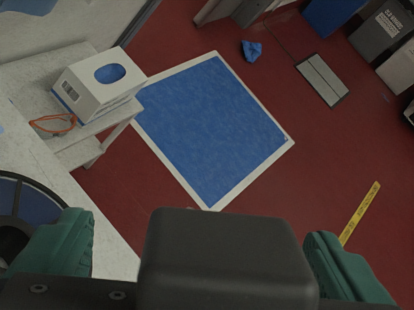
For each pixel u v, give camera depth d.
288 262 0.106
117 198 2.124
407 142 4.156
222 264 0.102
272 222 0.127
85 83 1.607
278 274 0.101
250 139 2.894
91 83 1.623
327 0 4.134
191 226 0.119
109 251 0.800
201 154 2.577
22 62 1.677
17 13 1.463
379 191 3.451
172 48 2.931
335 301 0.142
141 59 2.711
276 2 3.645
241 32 3.511
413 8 4.256
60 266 0.167
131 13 2.025
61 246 0.181
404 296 2.962
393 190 3.576
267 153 2.918
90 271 0.681
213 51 3.169
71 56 1.826
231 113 2.921
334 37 4.442
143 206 2.183
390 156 3.835
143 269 0.099
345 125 3.677
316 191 3.010
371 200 3.324
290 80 3.555
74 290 0.133
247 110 3.033
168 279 0.098
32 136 0.831
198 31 3.193
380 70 4.544
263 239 0.116
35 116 1.590
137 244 2.059
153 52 2.805
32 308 0.123
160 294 0.098
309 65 3.841
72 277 0.139
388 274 2.987
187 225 0.119
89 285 0.136
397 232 3.302
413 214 3.559
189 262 0.101
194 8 3.315
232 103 2.981
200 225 0.120
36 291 0.130
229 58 3.237
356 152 3.556
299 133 3.247
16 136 0.813
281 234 0.120
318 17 4.212
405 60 4.420
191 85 2.840
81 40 1.910
